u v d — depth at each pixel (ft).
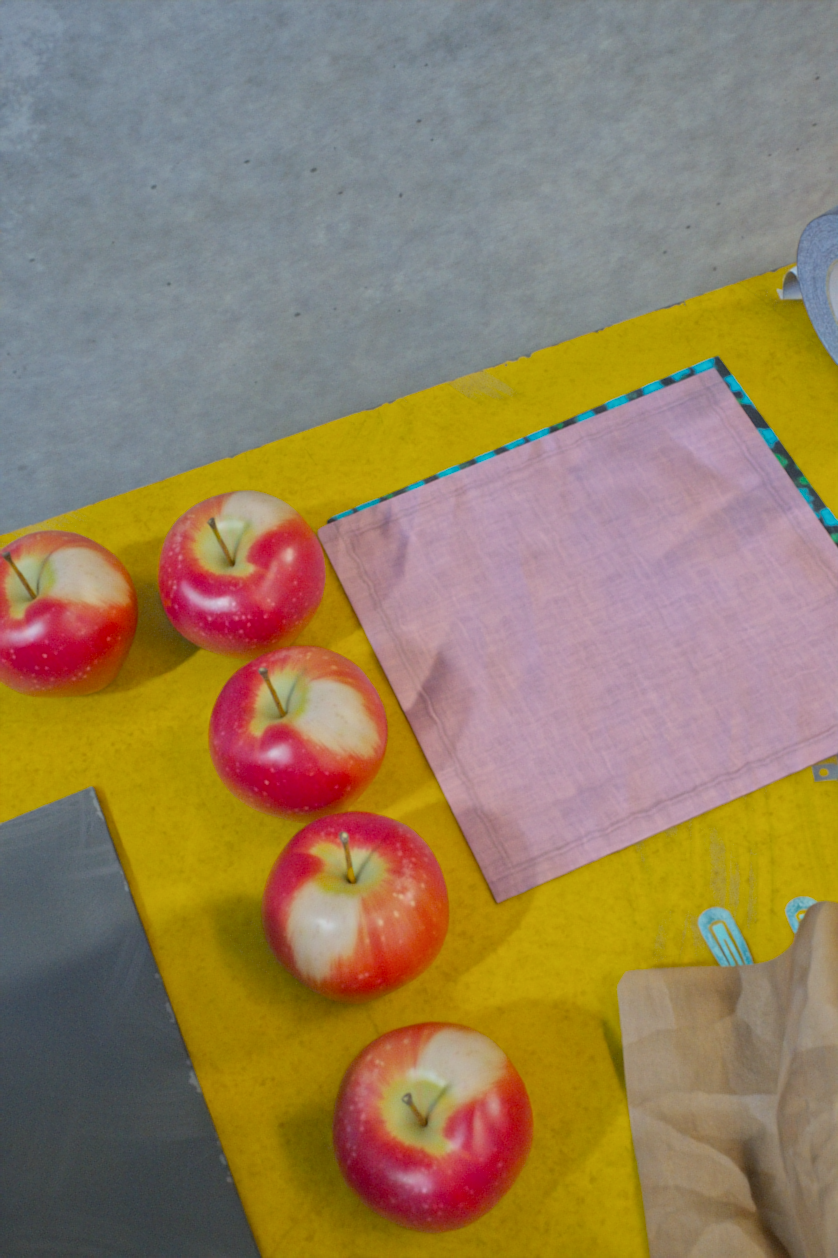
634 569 2.767
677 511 2.815
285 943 2.302
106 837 2.604
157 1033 2.441
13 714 2.747
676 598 2.732
